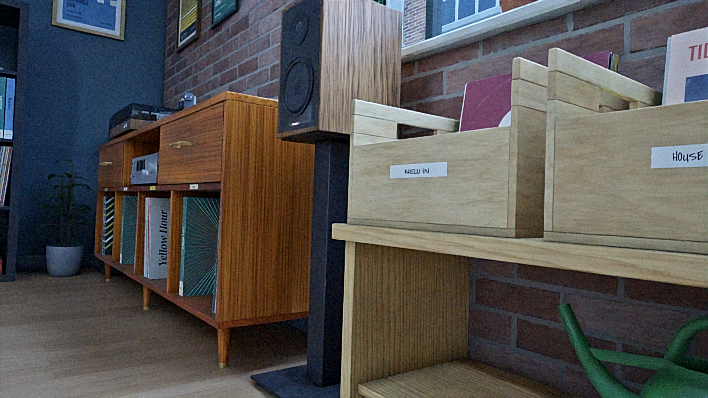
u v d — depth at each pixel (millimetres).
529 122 645
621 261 505
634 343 865
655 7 861
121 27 3162
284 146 1333
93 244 3086
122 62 3189
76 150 3027
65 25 2969
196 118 1406
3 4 2471
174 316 1872
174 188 1558
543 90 665
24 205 2863
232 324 1241
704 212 461
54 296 2166
